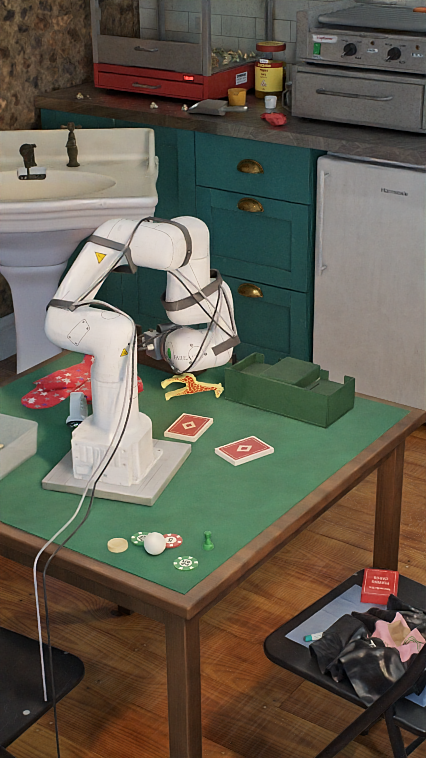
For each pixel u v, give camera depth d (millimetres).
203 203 4074
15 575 3201
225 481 2136
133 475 2101
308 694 2749
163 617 1896
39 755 2581
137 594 1851
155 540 1907
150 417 2371
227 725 2658
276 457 2214
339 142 3663
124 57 4242
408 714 2001
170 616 1870
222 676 2811
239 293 4091
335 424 2332
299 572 3195
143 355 2590
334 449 2240
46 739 2626
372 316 3858
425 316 3746
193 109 3984
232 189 3984
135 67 4237
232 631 2966
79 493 2098
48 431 2322
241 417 2365
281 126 3827
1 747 1909
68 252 3647
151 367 2589
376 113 3715
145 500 2060
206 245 2214
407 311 3777
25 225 3440
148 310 4401
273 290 4033
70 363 2614
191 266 2210
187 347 2271
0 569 3228
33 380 2536
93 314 2056
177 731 1959
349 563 3231
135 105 4142
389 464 2401
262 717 2680
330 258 3872
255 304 4107
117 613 3041
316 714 2687
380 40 3662
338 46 3750
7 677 2102
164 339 2326
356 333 3916
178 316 2250
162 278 4308
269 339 4125
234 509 2049
